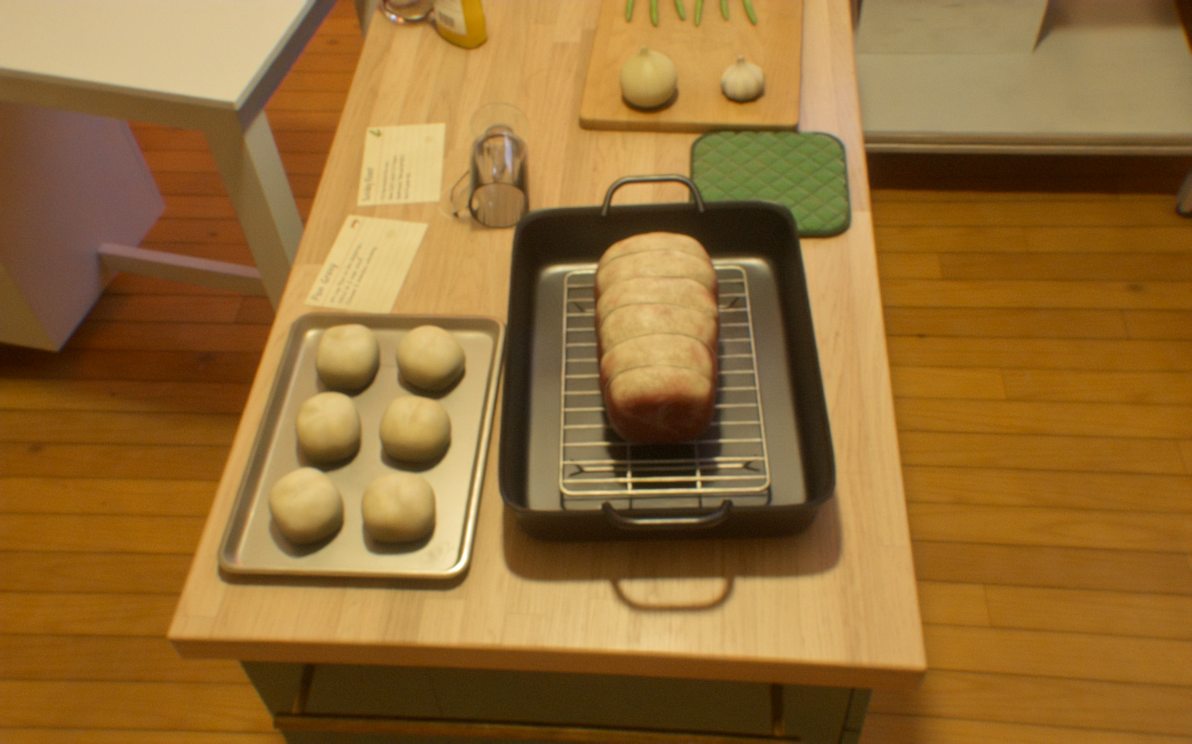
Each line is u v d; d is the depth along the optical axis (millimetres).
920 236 2654
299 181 2901
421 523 1110
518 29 1676
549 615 1076
